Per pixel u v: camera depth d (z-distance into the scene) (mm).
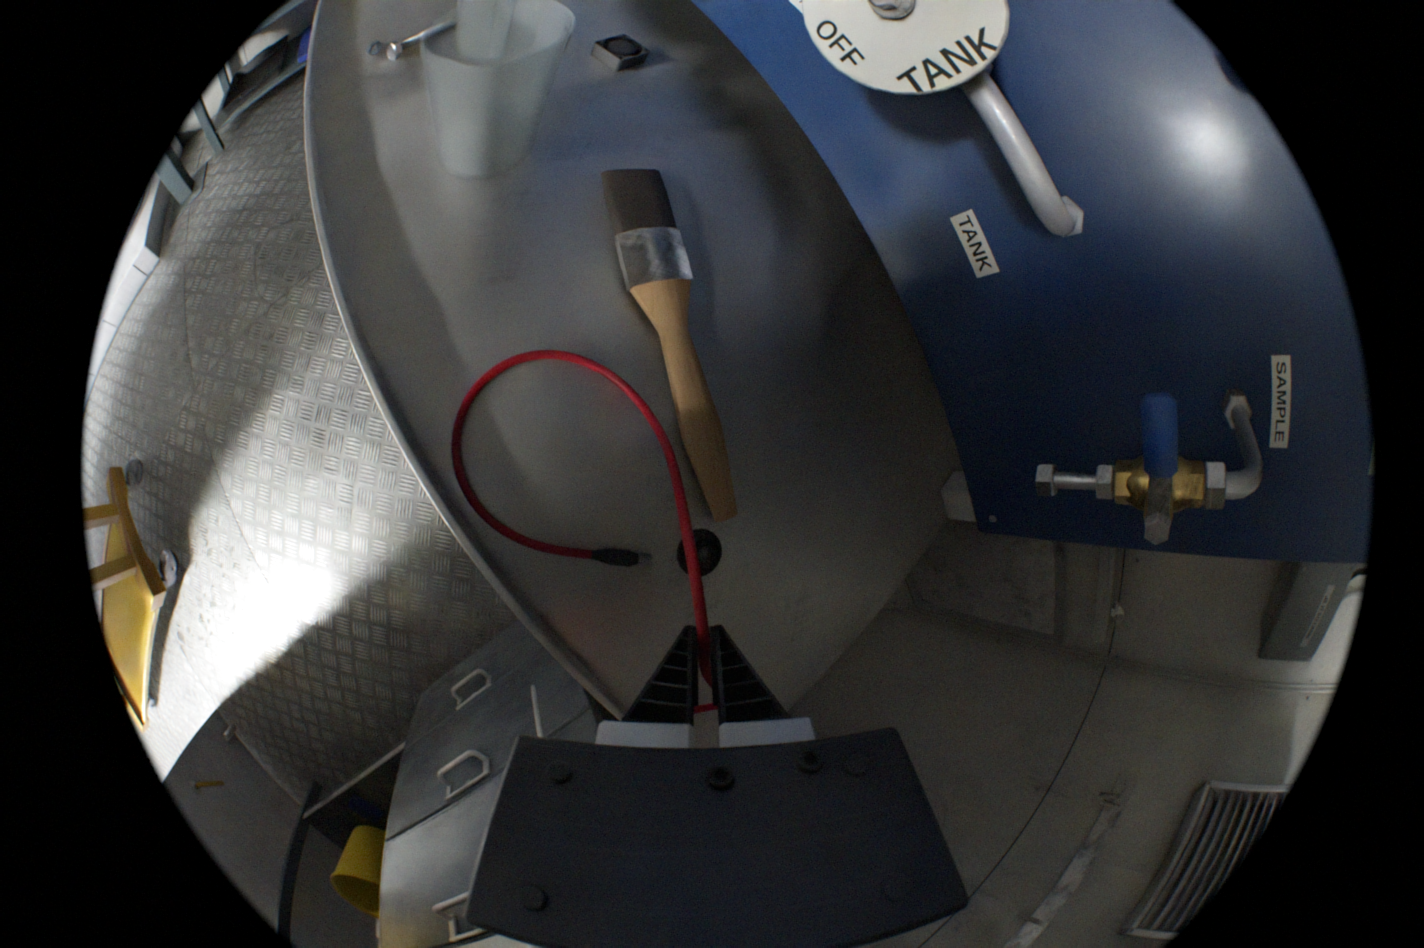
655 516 222
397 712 734
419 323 155
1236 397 83
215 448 435
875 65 97
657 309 207
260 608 517
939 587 791
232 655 409
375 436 751
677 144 220
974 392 260
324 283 621
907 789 65
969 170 163
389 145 124
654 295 205
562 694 511
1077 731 422
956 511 354
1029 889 227
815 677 286
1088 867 186
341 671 655
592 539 205
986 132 138
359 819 462
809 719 102
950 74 80
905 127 172
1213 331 88
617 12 181
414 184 140
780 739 95
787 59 182
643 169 199
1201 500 86
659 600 224
